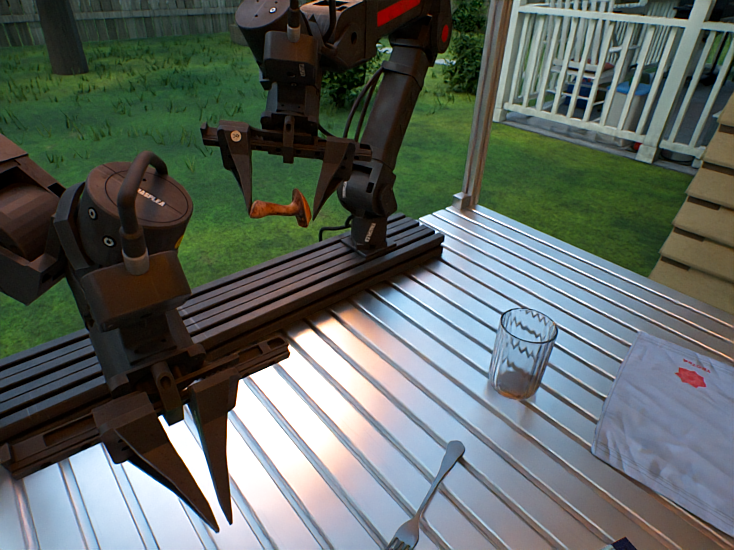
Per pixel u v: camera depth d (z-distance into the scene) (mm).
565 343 674
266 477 488
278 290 696
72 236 282
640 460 514
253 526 457
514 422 555
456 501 477
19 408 510
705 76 5748
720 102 5126
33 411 502
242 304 666
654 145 3396
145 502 463
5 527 439
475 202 1057
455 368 627
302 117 464
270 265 754
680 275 1633
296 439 542
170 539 434
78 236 285
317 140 485
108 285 227
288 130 463
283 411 560
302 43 406
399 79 713
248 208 435
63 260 330
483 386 601
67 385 535
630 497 479
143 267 232
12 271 297
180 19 8107
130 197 201
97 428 257
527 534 446
